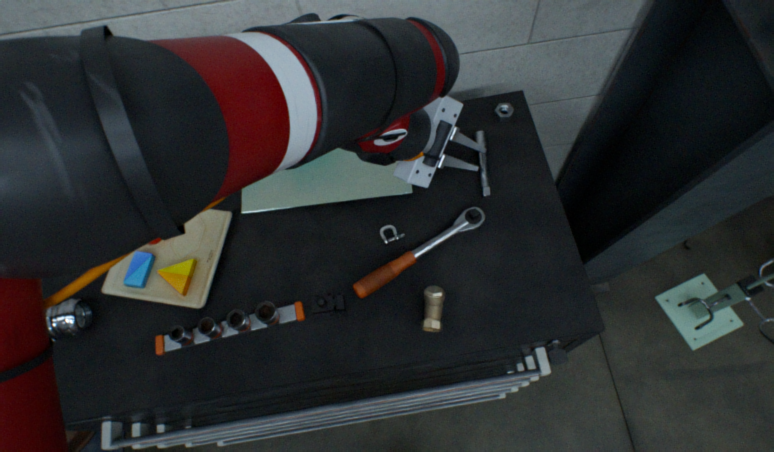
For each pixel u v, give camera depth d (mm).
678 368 1641
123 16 795
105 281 837
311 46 309
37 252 195
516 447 1582
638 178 1196
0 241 186
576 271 798
